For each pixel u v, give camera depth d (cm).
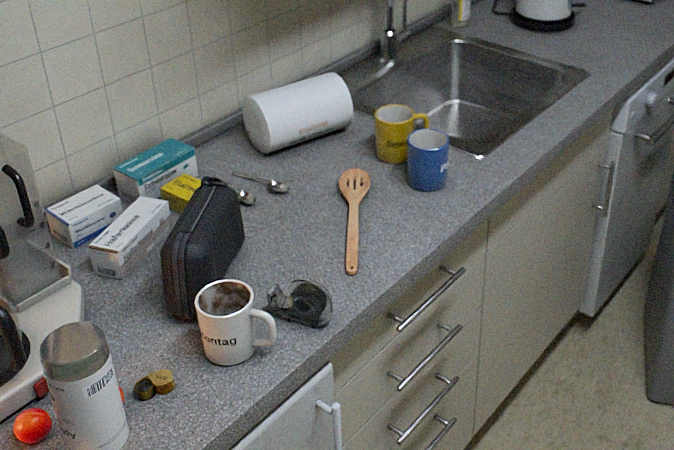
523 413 221.7
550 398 226.5
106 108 146.2
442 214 147.0
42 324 114.7
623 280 270.9
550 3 218.6
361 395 141.7
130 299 125.8
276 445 116.4
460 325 157.9
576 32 222.0
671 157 270.6
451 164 161.8
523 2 222.0
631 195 232.8
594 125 197.6
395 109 163.3
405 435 152.4
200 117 165.7
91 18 137.9
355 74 195.9
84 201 139.6
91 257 129.1
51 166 140.5
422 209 148.2
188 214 121.5
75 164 144.5
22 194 108.3
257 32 171.5
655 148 238.3
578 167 197.6
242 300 116.9
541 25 220.3
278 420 114.8
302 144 167.4
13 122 132.1
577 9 237.1
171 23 152.2
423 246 138.8
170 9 151.0
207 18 159.0
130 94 149.5
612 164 206.3
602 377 233.6
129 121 151.3
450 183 155.8
